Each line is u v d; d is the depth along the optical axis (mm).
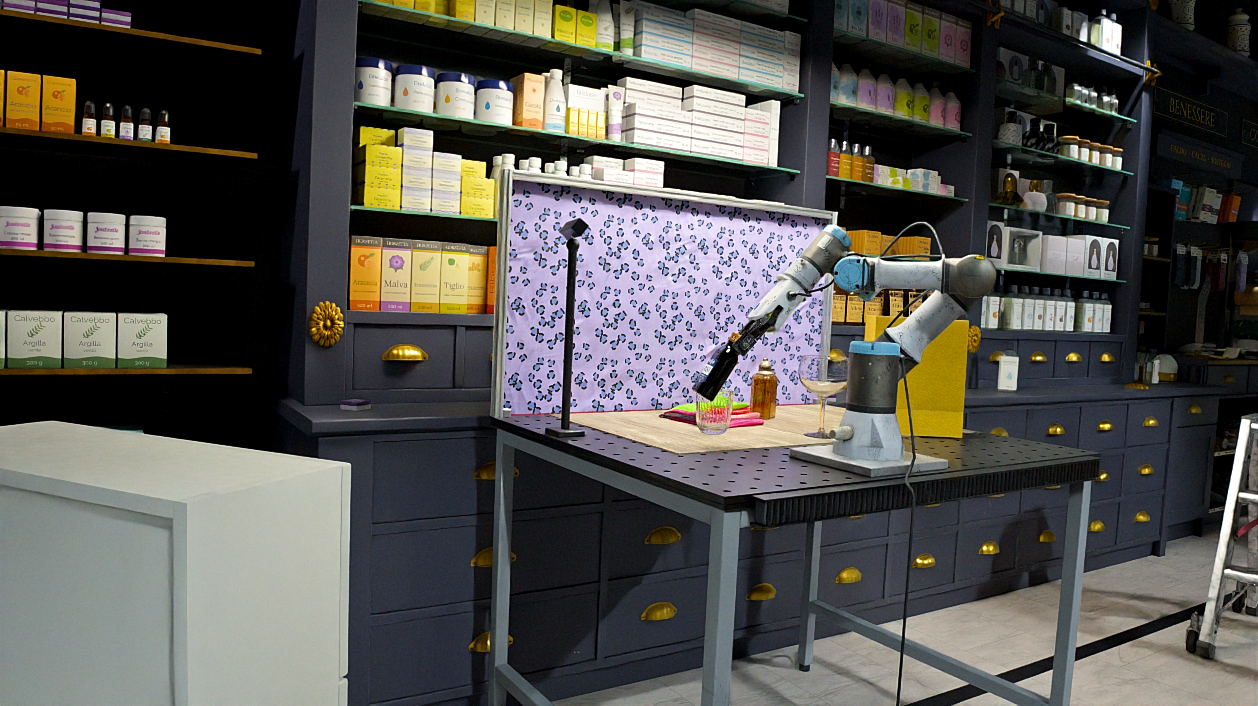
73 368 1835
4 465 1308
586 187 2031
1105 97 3848
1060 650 1852
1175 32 4366
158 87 2132
